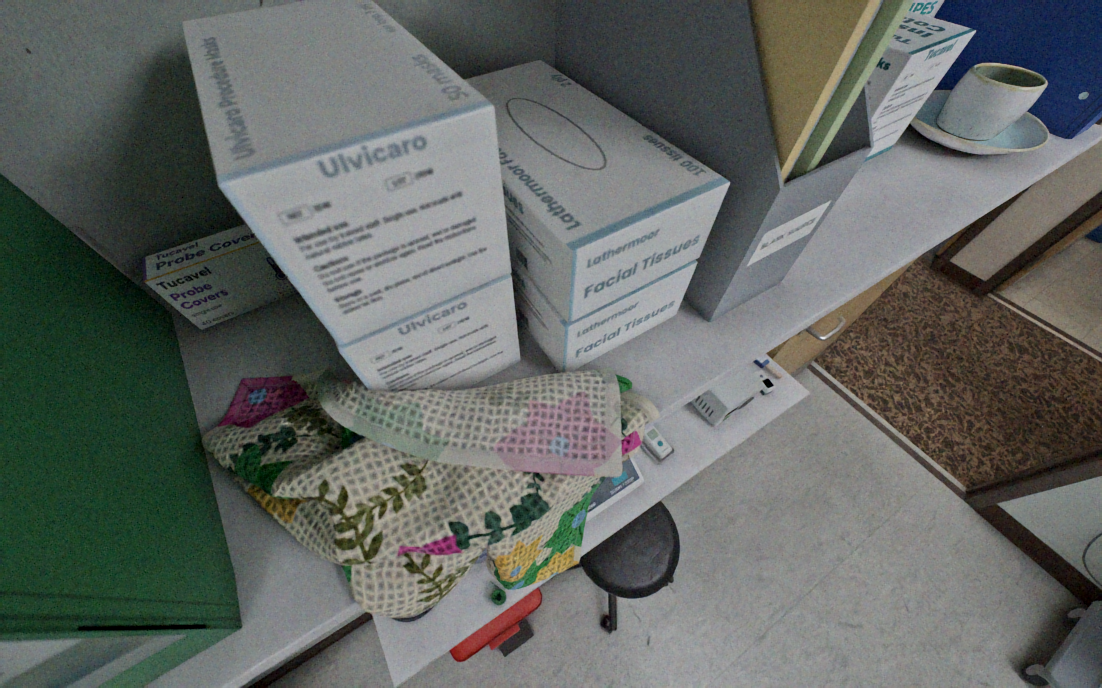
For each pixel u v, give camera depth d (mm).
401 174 162
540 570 317
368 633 1569
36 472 158
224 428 278
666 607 1604
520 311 327
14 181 265
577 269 221
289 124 155
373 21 221
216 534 239
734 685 1464
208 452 277
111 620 155
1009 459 1929
